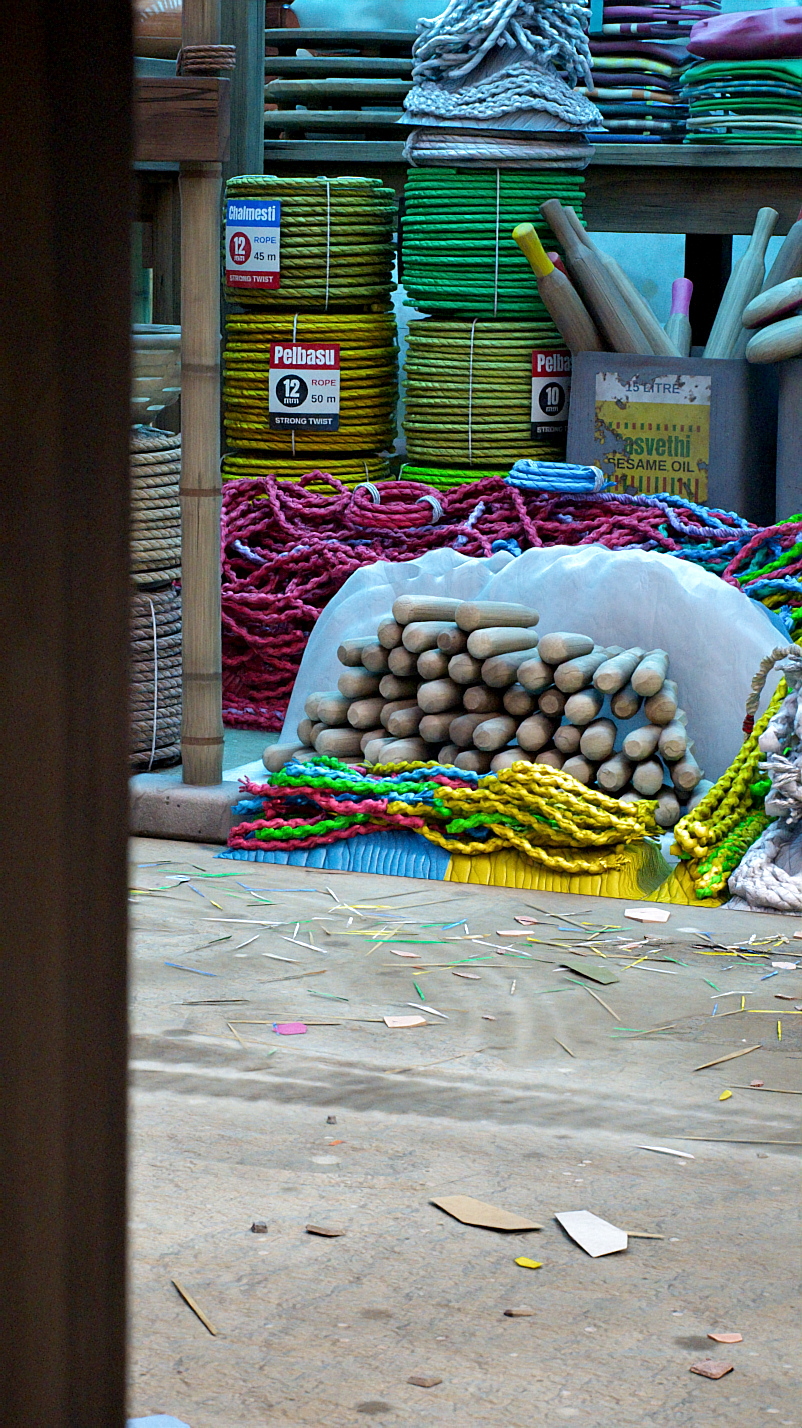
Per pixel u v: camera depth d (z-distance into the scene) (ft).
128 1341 1.171
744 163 14.458
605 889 10.307
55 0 1.054
